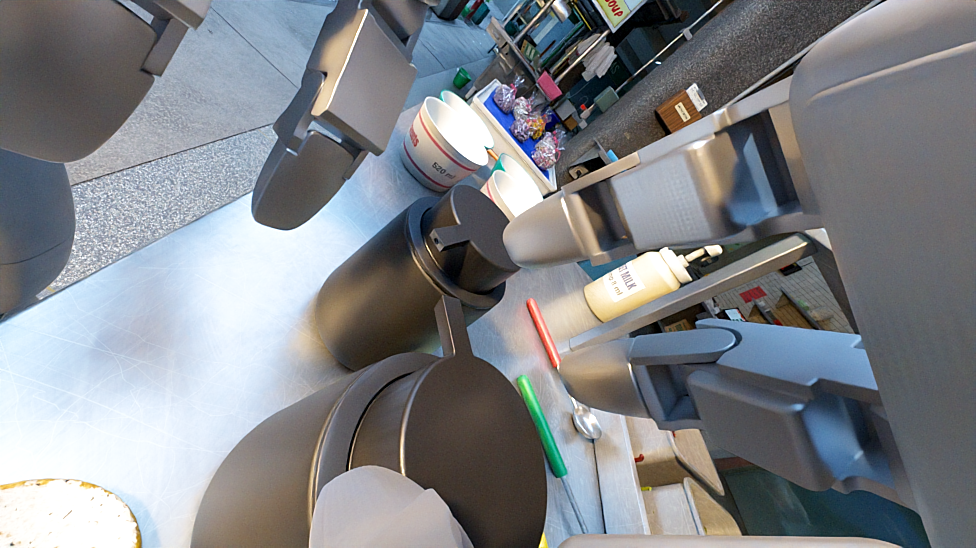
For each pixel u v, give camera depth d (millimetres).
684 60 1581
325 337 212
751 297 4526
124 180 934
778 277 4444
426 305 177
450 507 81
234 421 167
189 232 199
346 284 201
